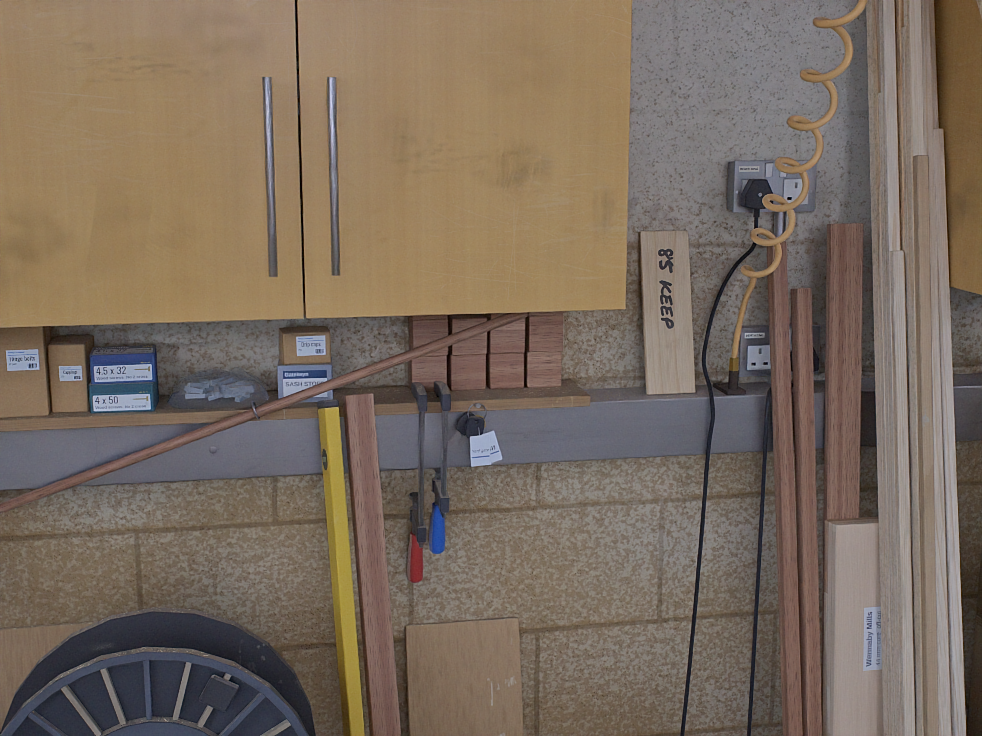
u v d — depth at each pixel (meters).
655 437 2.120
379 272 1.760
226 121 1.683
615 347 2.182
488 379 2.103
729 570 2.305
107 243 1.685
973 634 2.427
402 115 1.725
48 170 1.654
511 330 2.083
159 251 1.699
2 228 1.657
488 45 1.728
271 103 1.651
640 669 2.310
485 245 1.780
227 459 1.993
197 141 1.681
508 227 1.781
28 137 1.642
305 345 1.993
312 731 1.840
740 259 2.160
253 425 1.991
